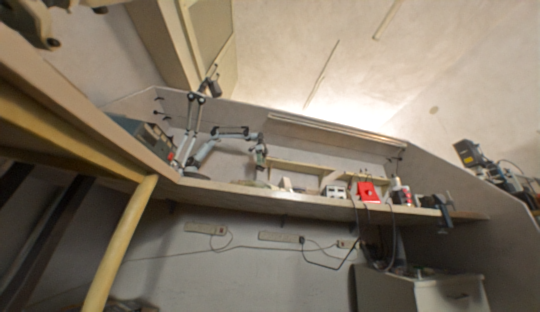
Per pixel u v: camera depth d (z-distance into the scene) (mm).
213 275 773
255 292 775
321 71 1890
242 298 751
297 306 779
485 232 636
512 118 1045
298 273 858
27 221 412
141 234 785
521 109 990
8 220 365
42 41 204
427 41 1421
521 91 993
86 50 521
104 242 703
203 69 984
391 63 1688
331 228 1025
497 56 1157
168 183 444
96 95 602
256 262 844
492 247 597
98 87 604
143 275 704
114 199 744
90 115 170
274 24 1471
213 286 750
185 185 444
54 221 272
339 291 852
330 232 1011
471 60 1379
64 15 420
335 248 967
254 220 950
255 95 2345
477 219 639
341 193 822
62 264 505
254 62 1861
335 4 1275
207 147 935
